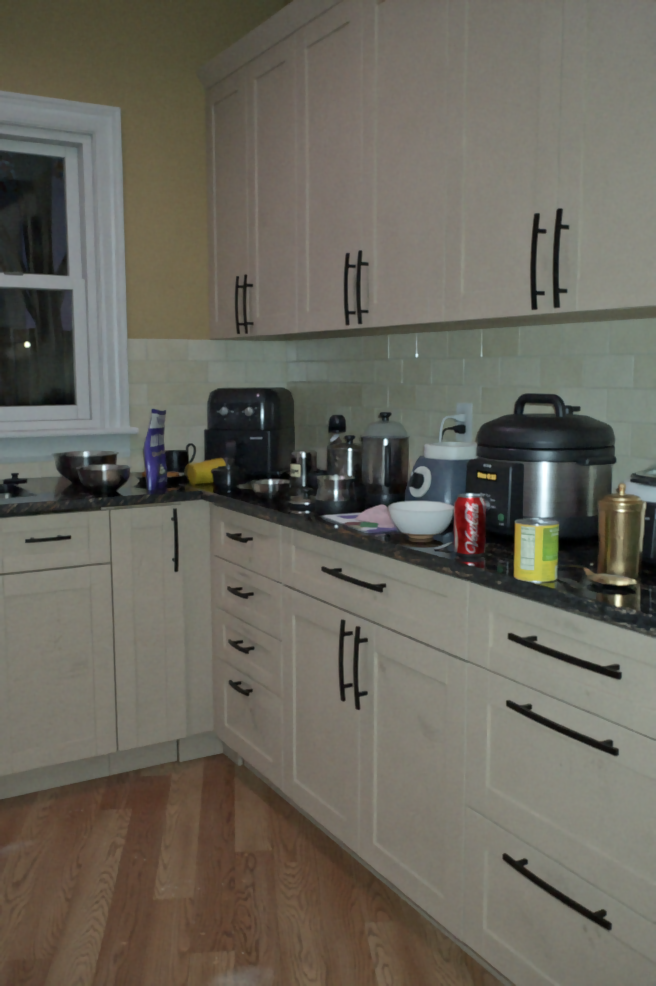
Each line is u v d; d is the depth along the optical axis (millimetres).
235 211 3295
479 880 1865
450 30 2202
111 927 2180
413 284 2410
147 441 2898
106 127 3258
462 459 2360
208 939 2133
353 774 2269
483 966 2029
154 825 2670
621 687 1518
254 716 2766
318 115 2762
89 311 3338
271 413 3195
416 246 2388
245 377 3638
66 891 2332
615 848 1553
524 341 2524
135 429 3386
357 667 2162
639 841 1507
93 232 3314
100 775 2982
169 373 3481
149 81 3329
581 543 2008
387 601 2102
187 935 2149
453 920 1951
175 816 2723
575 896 1632
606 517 1666
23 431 3196
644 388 2186
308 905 2268
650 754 1465
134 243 3366
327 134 2726
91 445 3355
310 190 2832
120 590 2847
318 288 2830
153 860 2479
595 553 1898
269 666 2655
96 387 3381
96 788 2908
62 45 3168
